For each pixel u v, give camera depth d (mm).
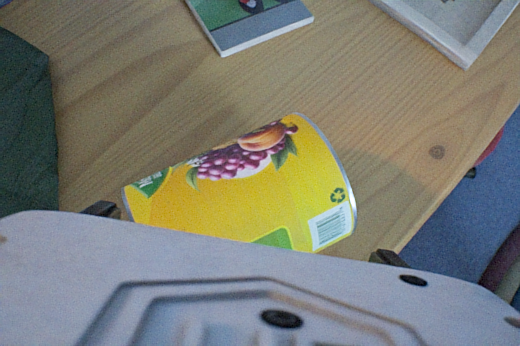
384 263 133
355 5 360
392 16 354
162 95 316
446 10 358
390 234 279
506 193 859
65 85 317
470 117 319
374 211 286
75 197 281
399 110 318
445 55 341
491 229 826
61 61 326
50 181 273
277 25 337
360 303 60
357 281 70
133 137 301
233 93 318
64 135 300
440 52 344
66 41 334
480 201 850
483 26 345
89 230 71
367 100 321
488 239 817
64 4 351
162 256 65
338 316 55
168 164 294
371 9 359
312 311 57
